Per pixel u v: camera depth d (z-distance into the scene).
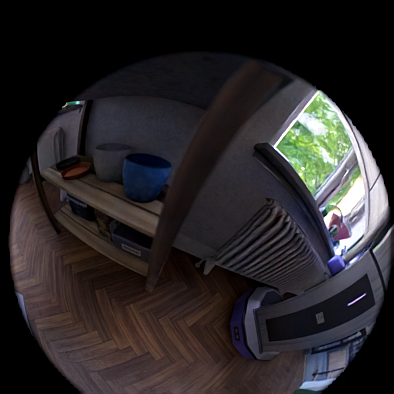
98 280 0.440
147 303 0.526
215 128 0.077
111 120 0.221
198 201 0.565
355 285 0.112
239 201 0.528
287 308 0.362
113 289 0.467
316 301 0.251
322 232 0.447
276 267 0.650
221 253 0.706
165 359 0.363
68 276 0.326
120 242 0.444
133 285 0.544
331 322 0.151
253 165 0.386
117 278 0.514
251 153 0.349
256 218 0.523
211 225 0.668
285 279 0.768
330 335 0.125
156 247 0.236
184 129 0.311
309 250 0.521
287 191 0.425
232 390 0.293
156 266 0.303
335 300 0.175
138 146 0.362
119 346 0.301
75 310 0.265
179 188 0.135
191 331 0.534
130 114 0.226
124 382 0.164
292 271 0.685
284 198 0.456
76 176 0.201
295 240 0.467
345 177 0.286
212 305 0.703
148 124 0.284
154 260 0.279
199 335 0.534
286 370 0.446
